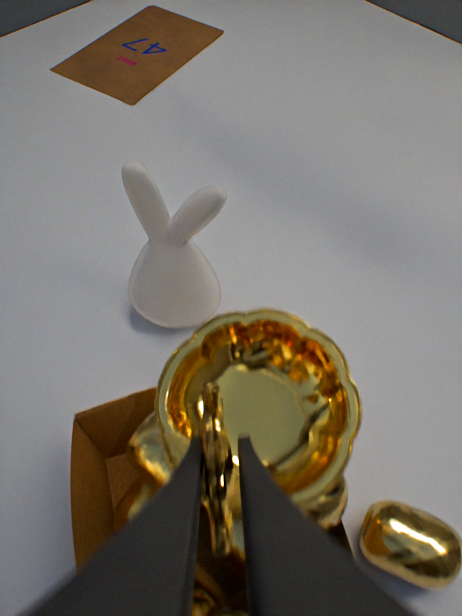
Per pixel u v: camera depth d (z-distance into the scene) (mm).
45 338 438
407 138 623
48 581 335
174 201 540
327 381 231
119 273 482
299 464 224
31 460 379
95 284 473
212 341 234
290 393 239
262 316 232
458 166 598
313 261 504
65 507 362
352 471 388
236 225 525
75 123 604
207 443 136
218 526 145
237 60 699
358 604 78
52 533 352
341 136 618
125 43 706
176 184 554
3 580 334
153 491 327
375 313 472
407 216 547
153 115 620
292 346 237
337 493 283
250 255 504
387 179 578
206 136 603
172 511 109
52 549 346
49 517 358
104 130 599
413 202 559
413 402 424
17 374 418
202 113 628
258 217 533
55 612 75
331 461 211
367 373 437
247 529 105
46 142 582
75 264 485
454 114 657
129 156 576
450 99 676
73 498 308
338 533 311
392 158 600
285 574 86
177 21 747
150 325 452
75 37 710
